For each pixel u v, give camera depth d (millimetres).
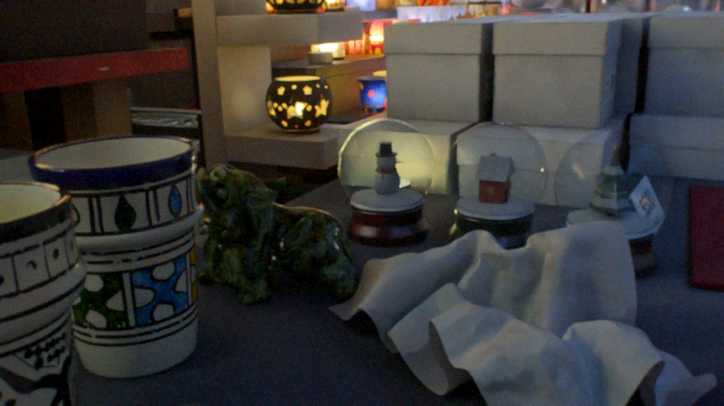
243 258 444
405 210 553
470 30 718
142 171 326
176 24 1072
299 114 917
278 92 881
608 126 702
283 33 835
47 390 270
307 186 987
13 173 651
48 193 291
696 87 742
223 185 440
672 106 758
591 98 683
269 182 469
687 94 748
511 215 518
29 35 589
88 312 347
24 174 662
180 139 383
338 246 456
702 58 733
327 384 352
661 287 460
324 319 426
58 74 570
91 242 328
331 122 993
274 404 335
